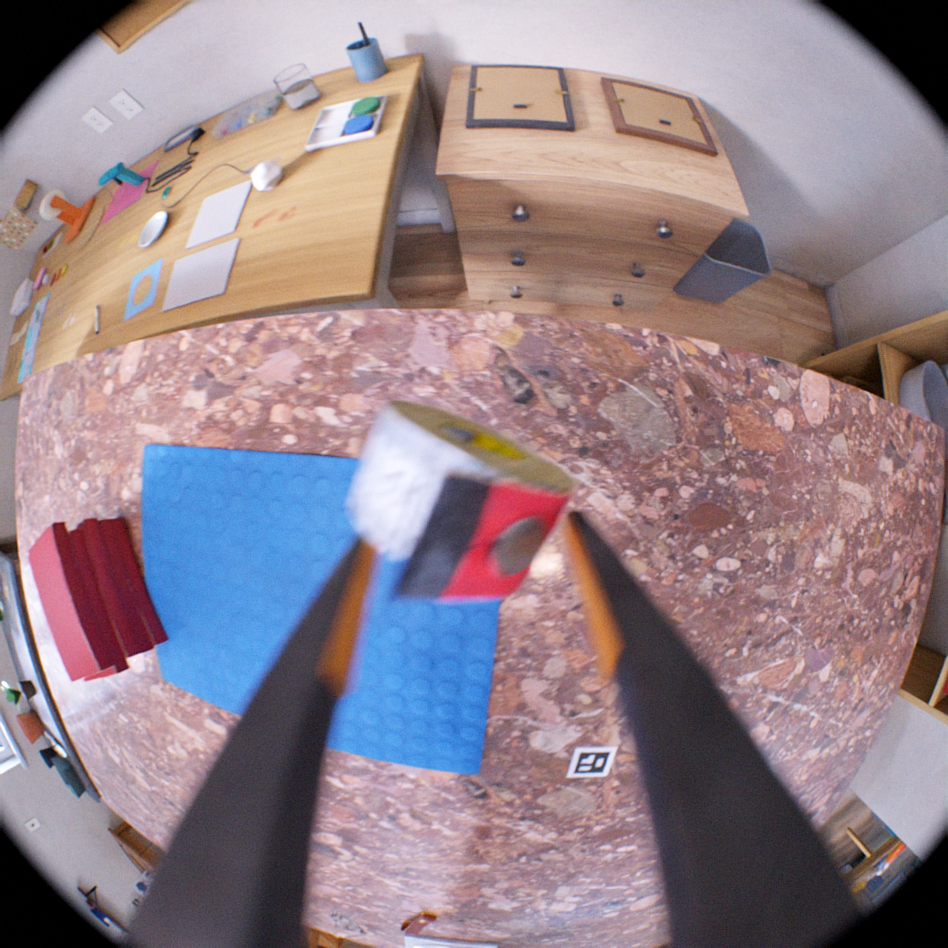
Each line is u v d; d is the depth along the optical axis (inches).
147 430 13.98
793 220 30.25
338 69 17.83
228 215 18.31
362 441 13.14
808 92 10.10
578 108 18.54
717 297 42.34
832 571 11.81
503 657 12.92
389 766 13.35
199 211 18.55
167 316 18.88
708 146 17.21
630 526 12.54
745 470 12.16
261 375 13.42
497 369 12.77
